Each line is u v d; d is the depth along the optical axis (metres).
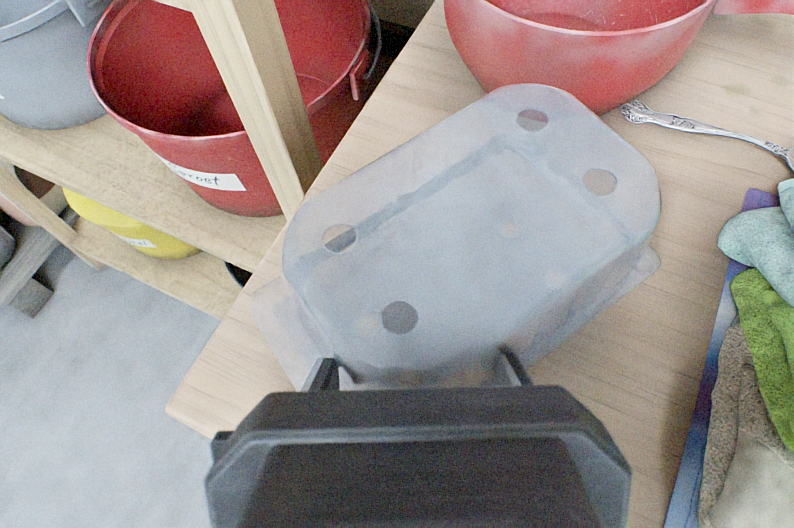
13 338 1.307
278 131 0.371
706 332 0.292
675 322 0.296
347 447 0.141
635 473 0.262
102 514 1.112
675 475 0.261
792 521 0.214
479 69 0.326
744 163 0.341
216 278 1.190
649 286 0.307
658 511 0.254
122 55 0.666
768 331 0.257
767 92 0.366
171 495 1.122
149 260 1.221
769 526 0.217
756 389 0.246
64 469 1.158
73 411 1.216
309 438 0.144
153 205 0.756
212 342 0.307
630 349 0.291
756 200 0.327
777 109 0.359
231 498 0.149
